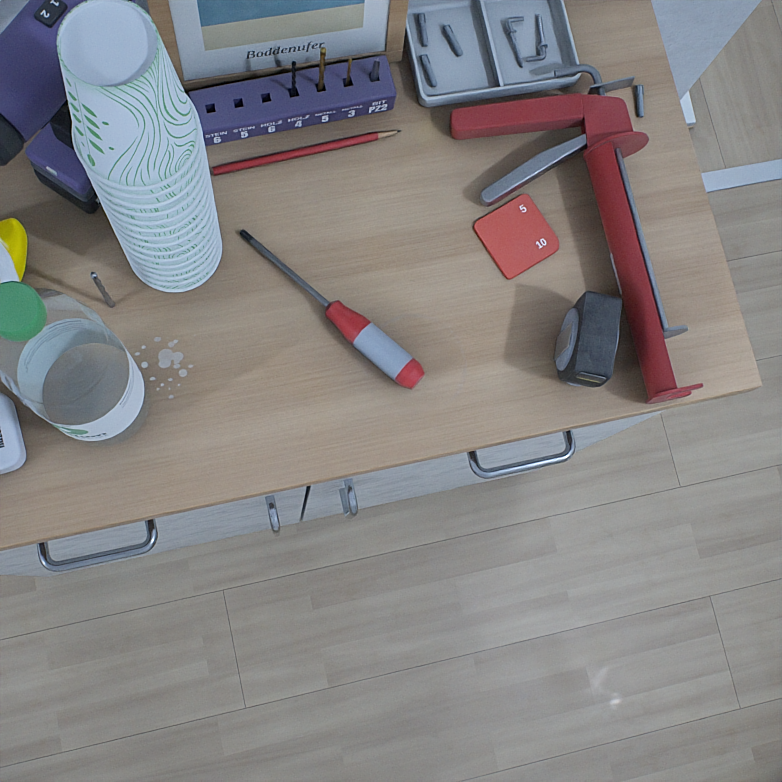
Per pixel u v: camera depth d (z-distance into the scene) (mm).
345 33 864
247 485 831
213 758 1615
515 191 905
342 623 1676
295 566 1686
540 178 910
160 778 1602
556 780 1663
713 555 1763
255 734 1629
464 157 906
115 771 1597
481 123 885
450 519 1727
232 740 1623
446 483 1490
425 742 1653
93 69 538
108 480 820
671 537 1761
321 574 1688
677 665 1720
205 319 854
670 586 1744
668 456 1788
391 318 870
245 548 1683
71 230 856
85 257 853
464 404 863
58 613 1633
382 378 860
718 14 1106
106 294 812
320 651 1664
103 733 1606
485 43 926
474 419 861
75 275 849
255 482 832
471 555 1719
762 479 1798
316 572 1687
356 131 900
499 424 862
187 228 728
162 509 820
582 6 947
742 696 1721
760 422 1818
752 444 1809
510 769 1659
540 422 866
